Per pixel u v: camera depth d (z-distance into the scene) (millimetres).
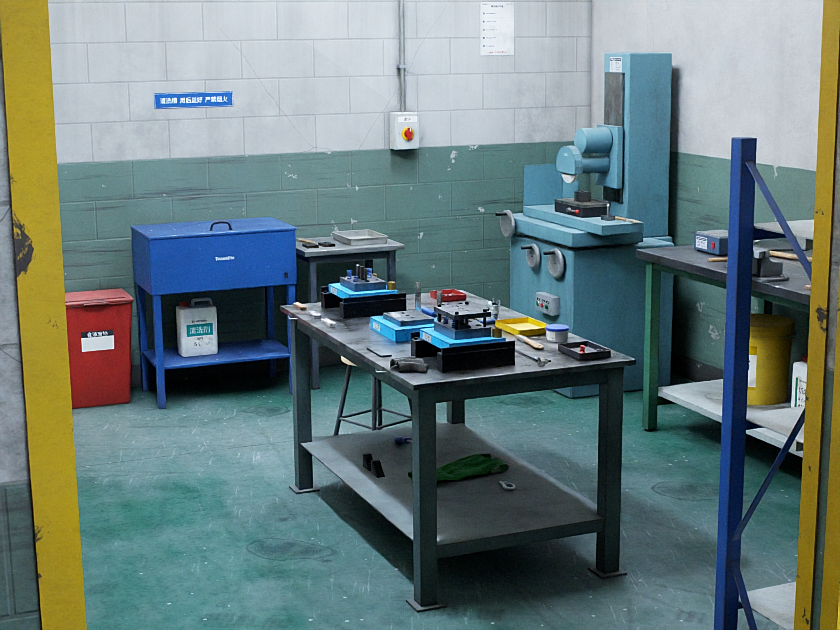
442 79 7692
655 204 7238
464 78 7742
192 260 6794
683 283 7337
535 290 7252
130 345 6941
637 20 7529
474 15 7696
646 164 7173
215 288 6865
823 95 2512
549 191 7452
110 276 7173
